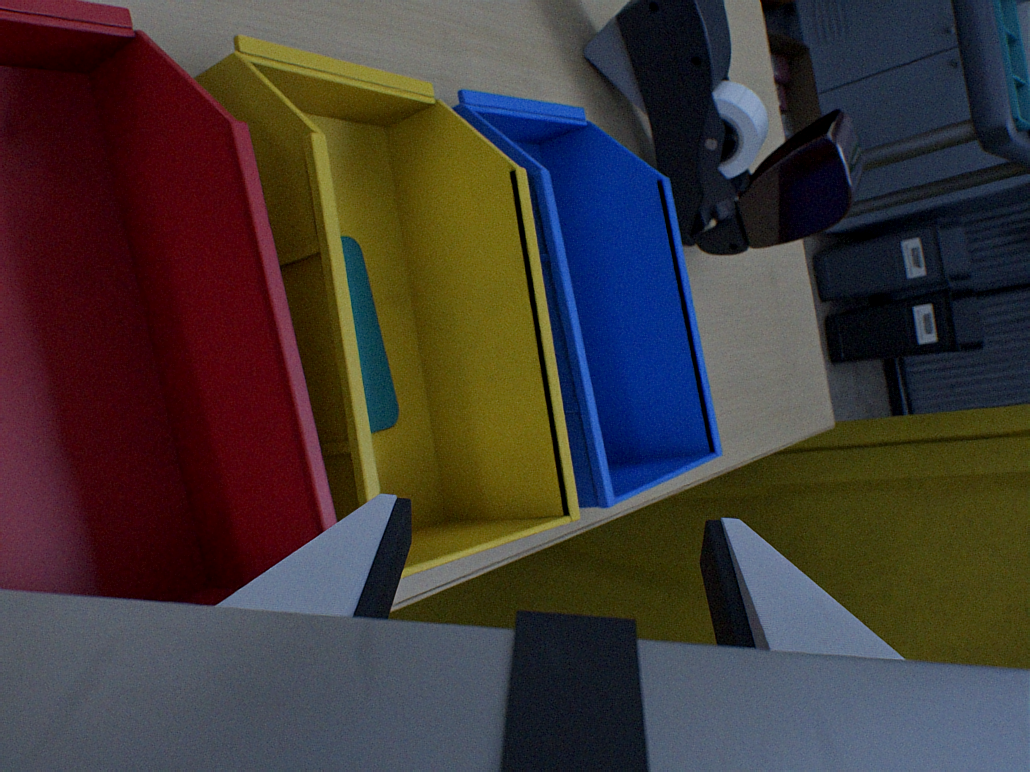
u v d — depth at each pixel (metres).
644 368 0.489
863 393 3.068
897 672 0.050
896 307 2.719
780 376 0.725
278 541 0.290
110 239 0.311
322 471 0.277
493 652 0.051
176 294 0.302
